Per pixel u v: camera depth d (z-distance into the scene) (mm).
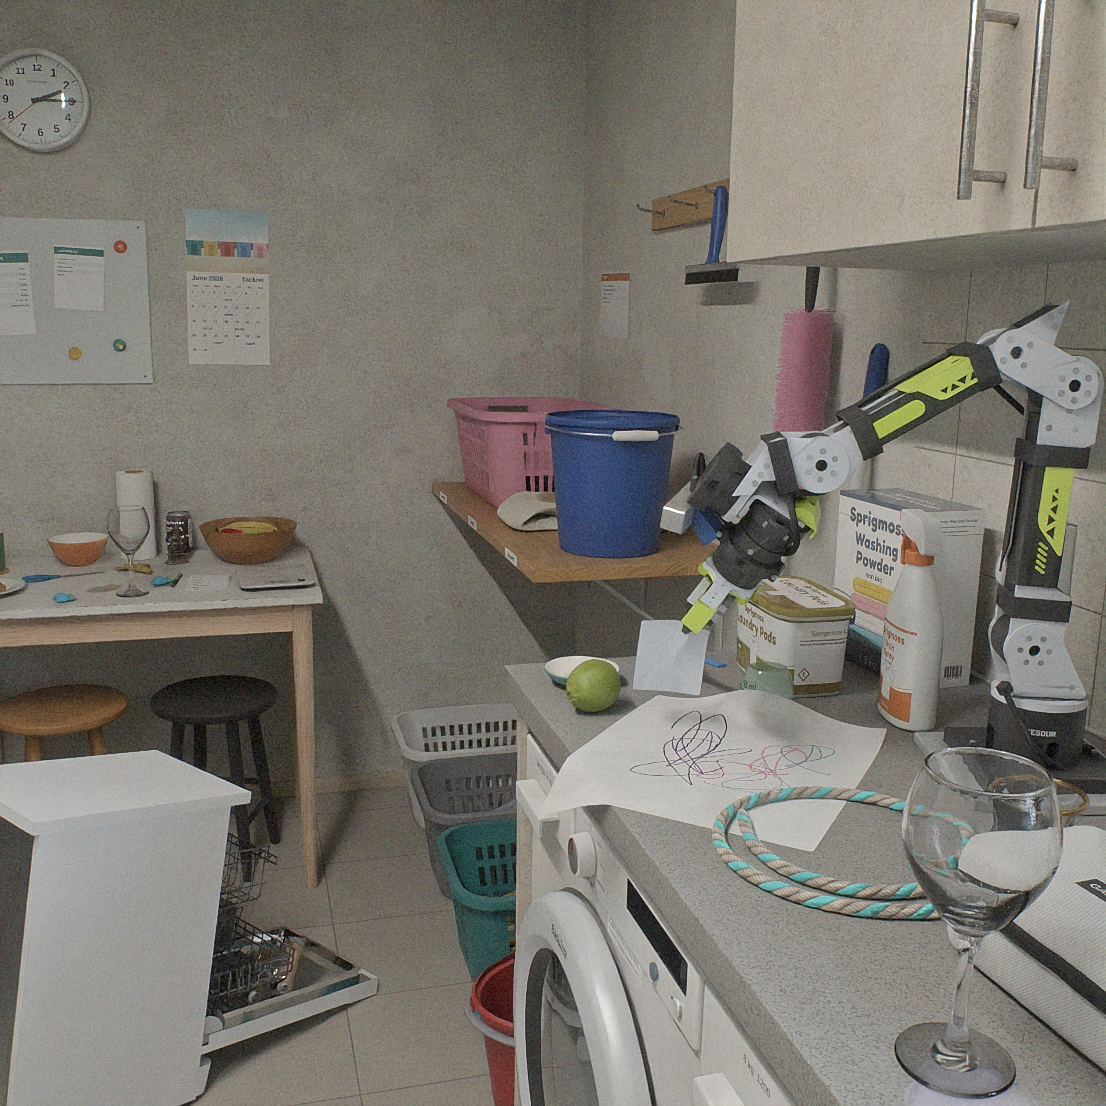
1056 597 1075
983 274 1431
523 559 2125
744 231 1406
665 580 2606
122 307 2828
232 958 2220
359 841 2942
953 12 975
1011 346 1029
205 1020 1930
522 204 3058
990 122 935
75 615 2386
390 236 2981
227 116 2812
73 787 1809
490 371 3128
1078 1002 681
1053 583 1069
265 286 2919
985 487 1446
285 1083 1989
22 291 2756
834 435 1069
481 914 2197
